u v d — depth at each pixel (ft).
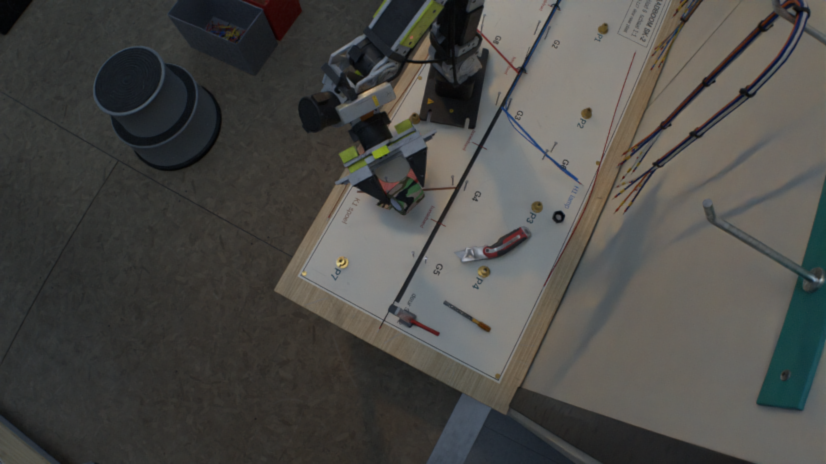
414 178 3.321
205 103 6.204
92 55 6.881
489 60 3.659
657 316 1.668
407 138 2.749
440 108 3.524
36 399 5.786
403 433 5.753
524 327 3.234
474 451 5.709
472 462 5.682
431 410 5.812
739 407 0.991
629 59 3.673
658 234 2.065
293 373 5.899
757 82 1.130
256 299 6.091
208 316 6.042
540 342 3.215
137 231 6.278
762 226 1.252
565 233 3.371
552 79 3.627
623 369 1.728
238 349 5.957
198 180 6.430
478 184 3.445
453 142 3.513
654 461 1.167
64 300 6.073
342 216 3.394
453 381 3.160
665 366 1.428
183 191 6.397
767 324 1.036
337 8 7.010
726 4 2.619
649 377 1.495
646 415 1.387
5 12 6.787
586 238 3.365
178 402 5.810
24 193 6.401
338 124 2.712
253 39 6.263
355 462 5.678
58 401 5.786
